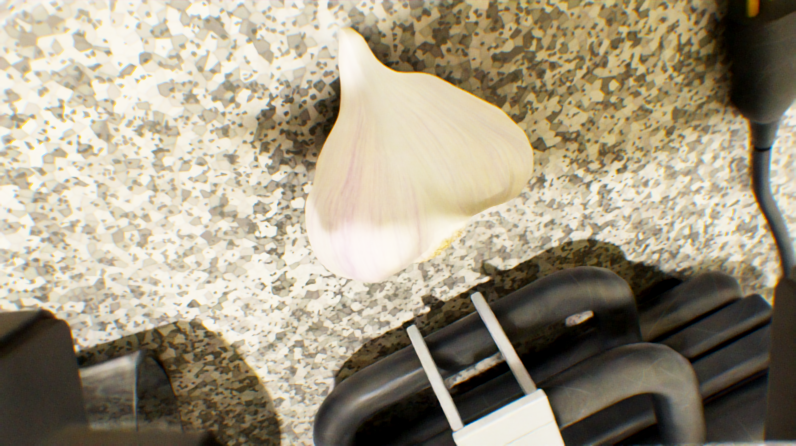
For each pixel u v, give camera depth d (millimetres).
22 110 211
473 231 296
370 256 213
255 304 286
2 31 197
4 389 82
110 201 238
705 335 319
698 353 318
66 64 207
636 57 265
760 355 306
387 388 283
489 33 241
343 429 289
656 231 330
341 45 220
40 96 210
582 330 362
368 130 211
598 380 254
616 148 291
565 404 254
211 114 230
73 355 98
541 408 233
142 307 270
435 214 216
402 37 233
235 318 287
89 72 210
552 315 282
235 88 227
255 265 274
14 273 245
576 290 281
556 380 259
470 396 341
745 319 317
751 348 309
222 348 296
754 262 369
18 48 200
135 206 242
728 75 284
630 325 304
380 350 326
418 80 217
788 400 90
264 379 315
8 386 82
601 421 312
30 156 221
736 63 266
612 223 318
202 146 236
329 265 230
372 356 327
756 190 318
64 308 260
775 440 94
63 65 207
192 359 295
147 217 246
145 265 259
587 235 318
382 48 233
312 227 226
